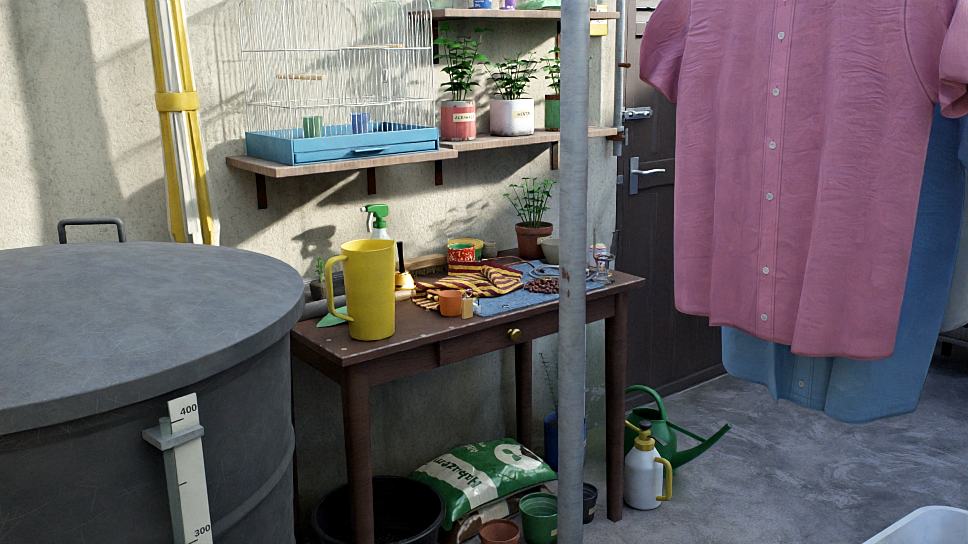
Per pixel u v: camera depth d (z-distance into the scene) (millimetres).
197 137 1907
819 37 1137
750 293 1293
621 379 2469
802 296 1192
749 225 1273
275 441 1415
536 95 2731
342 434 2514
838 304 1178
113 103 1942
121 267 1392
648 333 3350
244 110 2137
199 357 1151
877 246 1123
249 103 2083
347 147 2000
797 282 1231
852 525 2547
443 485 2506
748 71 1235
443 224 2598
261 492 1370
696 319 3531
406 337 1933
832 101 1121
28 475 1059
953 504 2655
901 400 1284
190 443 1143
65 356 1099
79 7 1861
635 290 3259
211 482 1250
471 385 2798
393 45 2033
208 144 2096
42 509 1079
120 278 1342
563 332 1238
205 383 1195
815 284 1176
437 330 1977
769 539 2482
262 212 2220
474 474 2529
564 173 1177
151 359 1123
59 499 1086
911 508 2635
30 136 1850
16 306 1209
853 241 1149
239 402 1280
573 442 1276
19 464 1050
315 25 2212
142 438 1138
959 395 3471
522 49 2659
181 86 1858
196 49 2034
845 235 1149
